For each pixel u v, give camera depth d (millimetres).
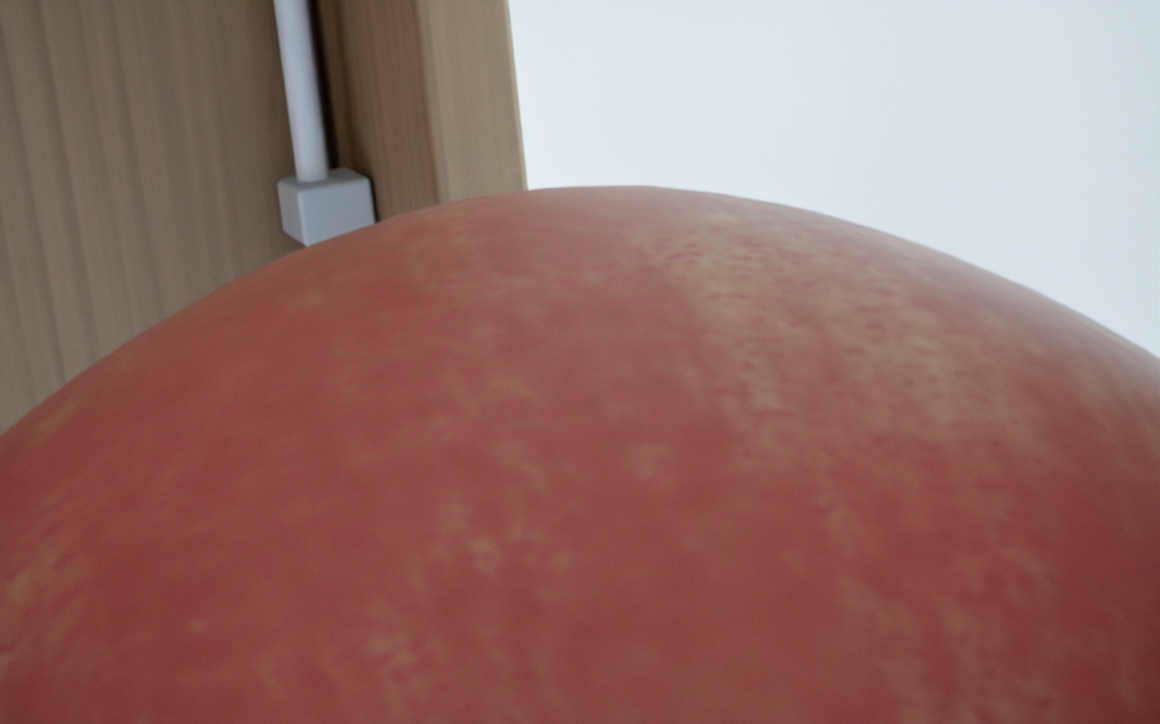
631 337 86
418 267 92
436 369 85
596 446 81
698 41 508
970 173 411
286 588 77
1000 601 78
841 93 443
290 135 394
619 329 86
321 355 87
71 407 93
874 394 84
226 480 82
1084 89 372
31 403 387
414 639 75
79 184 382
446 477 80
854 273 91
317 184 379
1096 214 376
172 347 93
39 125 378
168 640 77
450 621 76
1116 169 366
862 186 442
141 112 384
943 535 79
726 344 86
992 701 75
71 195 382
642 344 86
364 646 75
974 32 402
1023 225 400
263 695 75
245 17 387
